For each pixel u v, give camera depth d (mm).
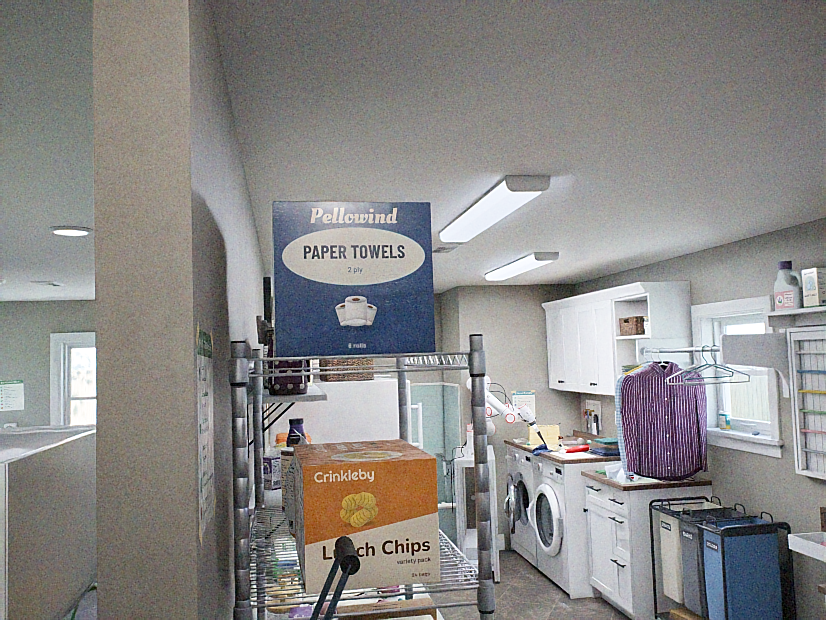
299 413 3682
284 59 1620
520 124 2135
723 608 4095
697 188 3073
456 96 1887
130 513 947
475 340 1337
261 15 1411
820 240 3920
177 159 985
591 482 5425
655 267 5655
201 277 1090
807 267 4022
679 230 4155
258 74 1700
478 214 3203
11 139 2118
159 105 986
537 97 1914
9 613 2311
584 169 2689
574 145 2371
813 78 1843
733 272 4681
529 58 1659
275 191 2875
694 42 1602
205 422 1090
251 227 3020
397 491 1342
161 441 959
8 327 7067
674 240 4534
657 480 5036
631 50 1633
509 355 7053
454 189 2943
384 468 1341
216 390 1291
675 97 1949
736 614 4061
